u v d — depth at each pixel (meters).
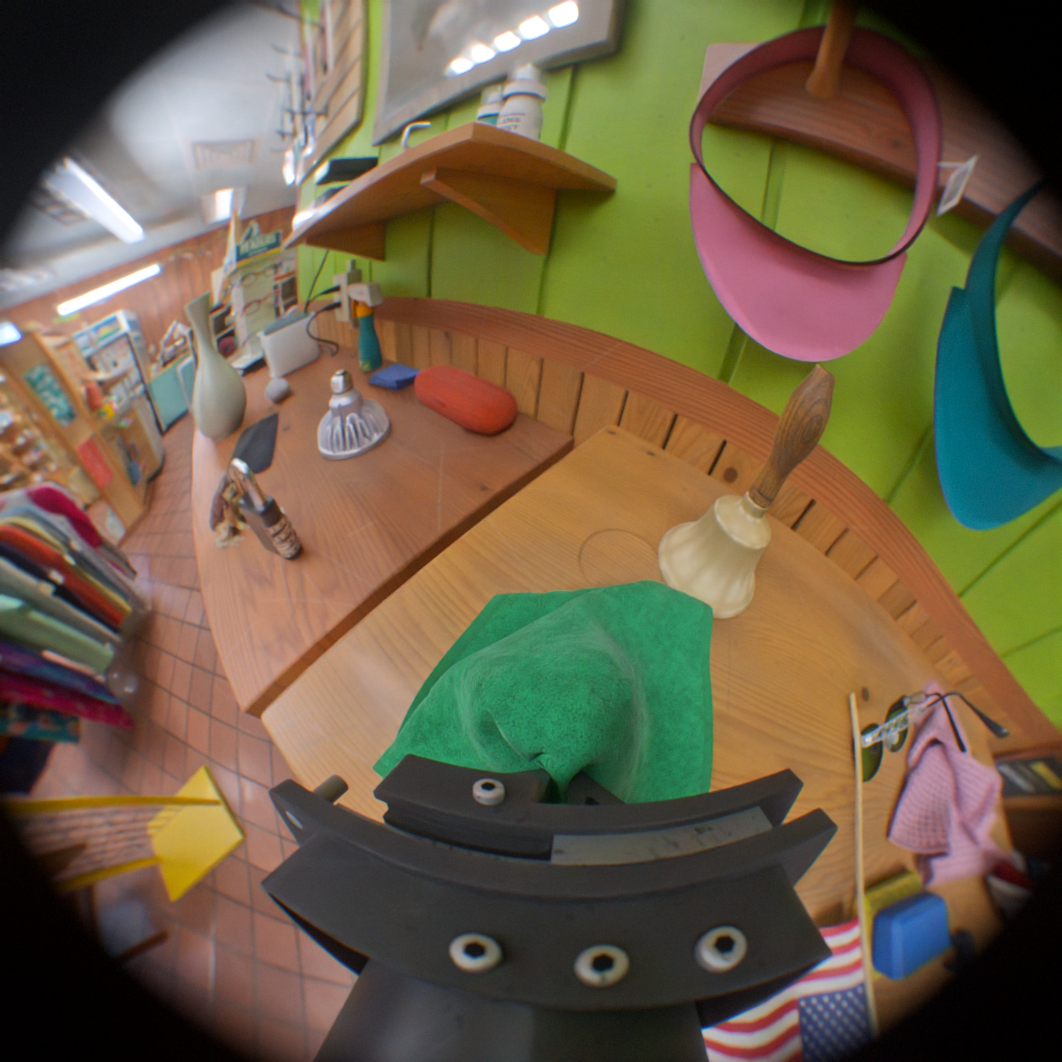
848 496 0.200
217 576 0.190
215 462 0.292
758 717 0.141
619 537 0.226
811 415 0.109
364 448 0.317
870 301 0.078
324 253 0.433
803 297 0.114
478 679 0.108
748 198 0.103
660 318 0.235
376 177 0.097
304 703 0.122
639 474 0.277
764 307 0.140
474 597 0.183
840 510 0.212
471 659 0.126
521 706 0.094
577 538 0.221
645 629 0.168
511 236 0.213
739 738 0.133
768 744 0.128
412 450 0.330
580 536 0.223
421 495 0.287
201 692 0.592
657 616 0.172
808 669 0.161
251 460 0.295
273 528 0.189
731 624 0.185
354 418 0.306
